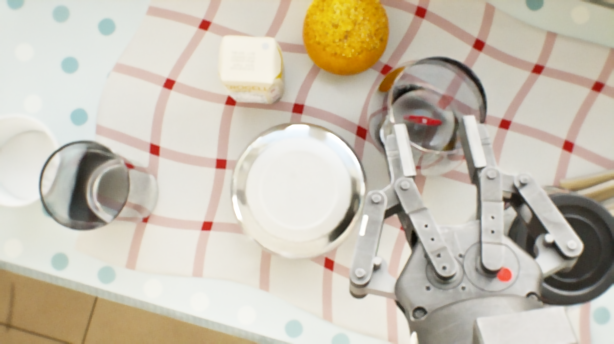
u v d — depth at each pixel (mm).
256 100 790
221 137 821
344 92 825
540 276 547
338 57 798
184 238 814
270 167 767
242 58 720
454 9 831
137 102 823
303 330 809
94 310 1680
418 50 828
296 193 766
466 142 597
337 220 765
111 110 822
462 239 557
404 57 828
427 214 558
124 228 814
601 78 826
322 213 764
